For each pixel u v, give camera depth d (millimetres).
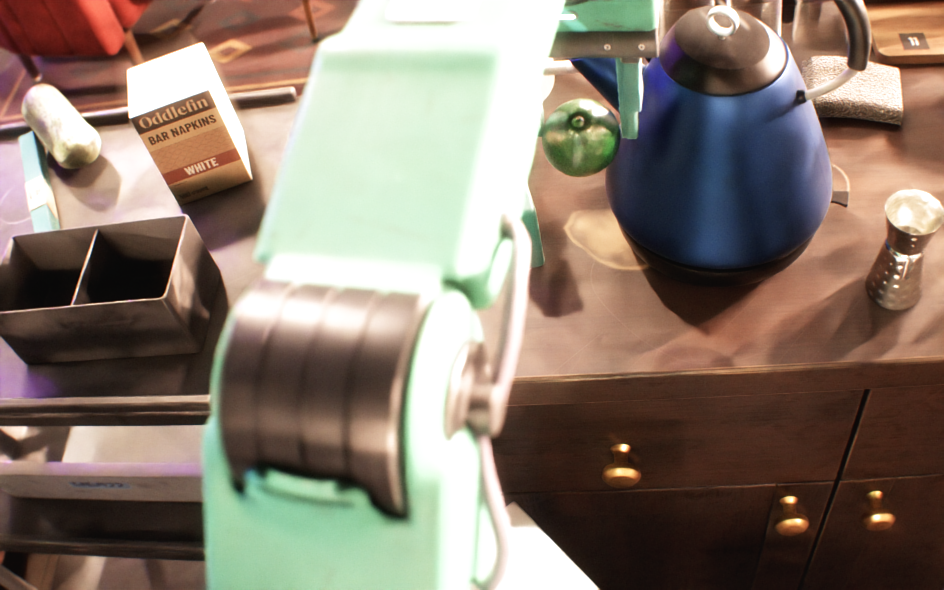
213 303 908
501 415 294
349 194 304
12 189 1073
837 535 951
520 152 332
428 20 335
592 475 861
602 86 709
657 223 699
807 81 851
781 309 727
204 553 1119
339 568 282
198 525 1147
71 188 1053
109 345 866
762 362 701
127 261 921
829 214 775
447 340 277
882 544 983
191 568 1474
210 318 897
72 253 912
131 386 863
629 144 702
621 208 728
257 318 278
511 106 315
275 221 306
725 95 627
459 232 289
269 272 295
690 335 727
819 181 687
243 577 293
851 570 1030
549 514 935
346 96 321
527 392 741
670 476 855
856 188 787
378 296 280
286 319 276
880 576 1060
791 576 1048
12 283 888
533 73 357
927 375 693
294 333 273
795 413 756
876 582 1076
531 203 742
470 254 288
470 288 310
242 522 290
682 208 679
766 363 700
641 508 914
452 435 276
